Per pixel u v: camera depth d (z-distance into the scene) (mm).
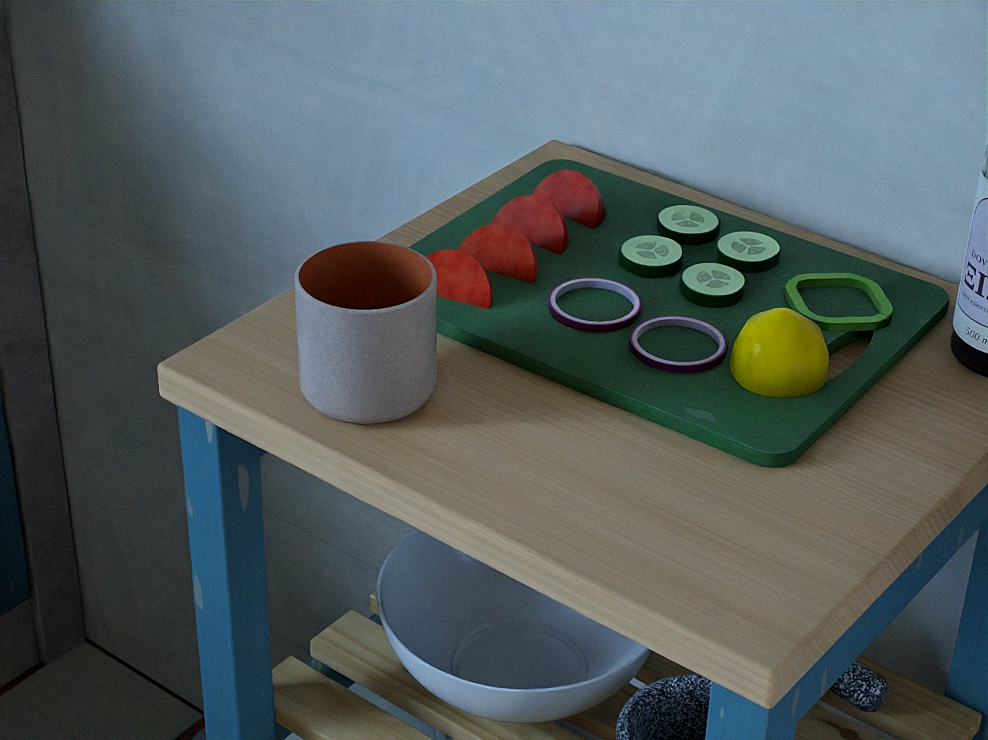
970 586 1263
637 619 947
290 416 1077
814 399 1083
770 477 1037
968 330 1118
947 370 1132
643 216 1263
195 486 1168
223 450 1139
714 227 1235
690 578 963
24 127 1828
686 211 1252
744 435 1052
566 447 1057
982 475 1060
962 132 1184
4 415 1957
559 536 990
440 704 1297
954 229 1218
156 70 1662
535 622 1354
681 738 1224
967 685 1302
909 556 1005
